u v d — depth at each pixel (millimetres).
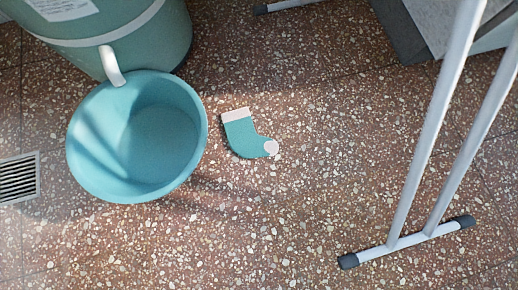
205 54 663
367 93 638
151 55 504
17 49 659
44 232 527
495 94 306
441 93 281
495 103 311
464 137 608
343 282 509
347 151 592
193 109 537
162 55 528
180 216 542
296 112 619
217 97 627
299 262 519
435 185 572
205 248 524
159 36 483
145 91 561
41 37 404
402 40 639
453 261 524
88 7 350
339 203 556
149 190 481
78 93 624
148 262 514
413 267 520
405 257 525
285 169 577
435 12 523
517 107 635
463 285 511
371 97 635
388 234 491
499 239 539
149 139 587
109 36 410
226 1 718
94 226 532
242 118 600
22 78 633
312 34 689
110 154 553
